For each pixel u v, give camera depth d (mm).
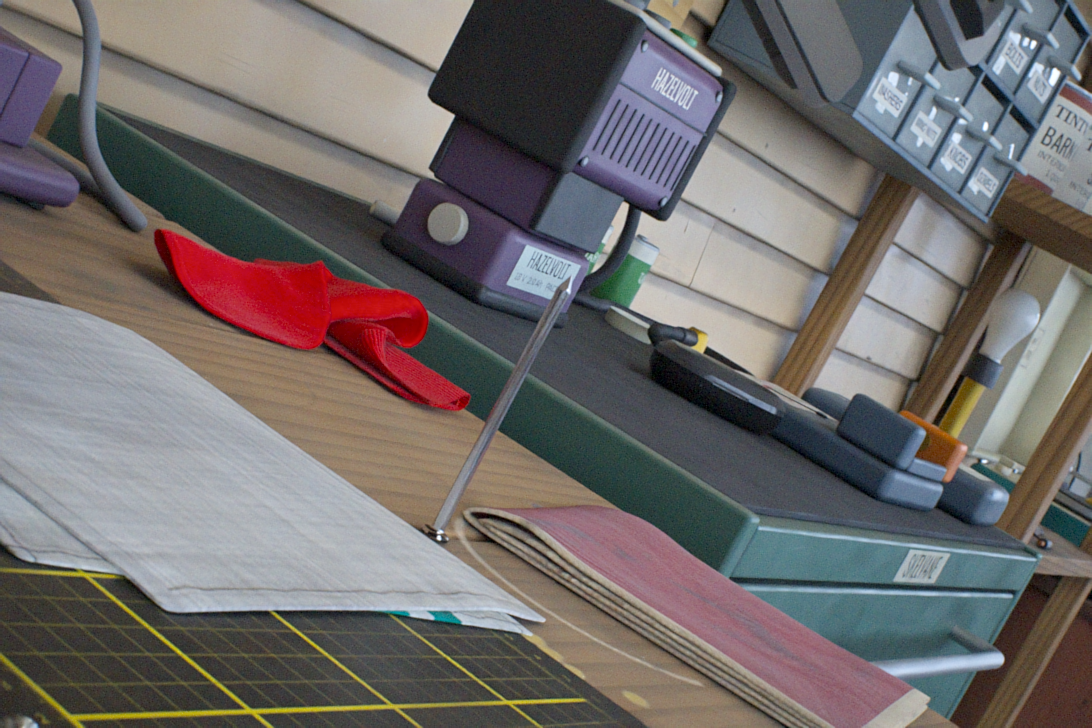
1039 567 2107
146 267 757
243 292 767
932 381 2566
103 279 692
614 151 1034
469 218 1030
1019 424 2994
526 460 781
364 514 538
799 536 873
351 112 1266
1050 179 2113
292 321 771
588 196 1056
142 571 398
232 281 764
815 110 1690
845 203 2058
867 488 1123
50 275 652
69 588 375
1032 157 2096
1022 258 2556
